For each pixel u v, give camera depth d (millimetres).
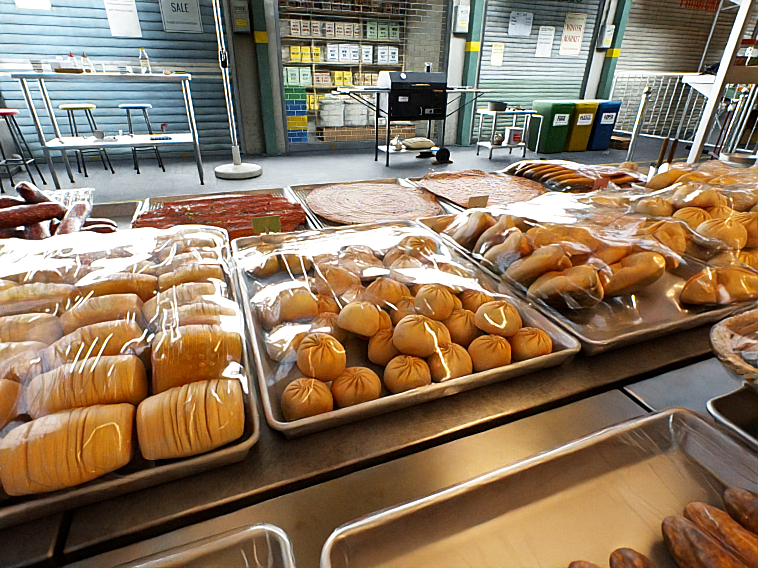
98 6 4488
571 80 7067
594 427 470
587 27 6737
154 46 4810
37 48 4453
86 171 4337
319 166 5027
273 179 4399
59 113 4754
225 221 1092
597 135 6292
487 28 6141
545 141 6015
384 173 4752
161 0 4655
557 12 6438
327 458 426
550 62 6767
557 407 498
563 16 6506
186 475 398
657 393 522
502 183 1550
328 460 424
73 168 4686
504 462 425
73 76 3410
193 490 391
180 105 5152
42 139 3537
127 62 4781
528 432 461
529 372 545
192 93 5143
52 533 353
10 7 4248
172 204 1211
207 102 5241
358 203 1279
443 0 5978
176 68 4976
